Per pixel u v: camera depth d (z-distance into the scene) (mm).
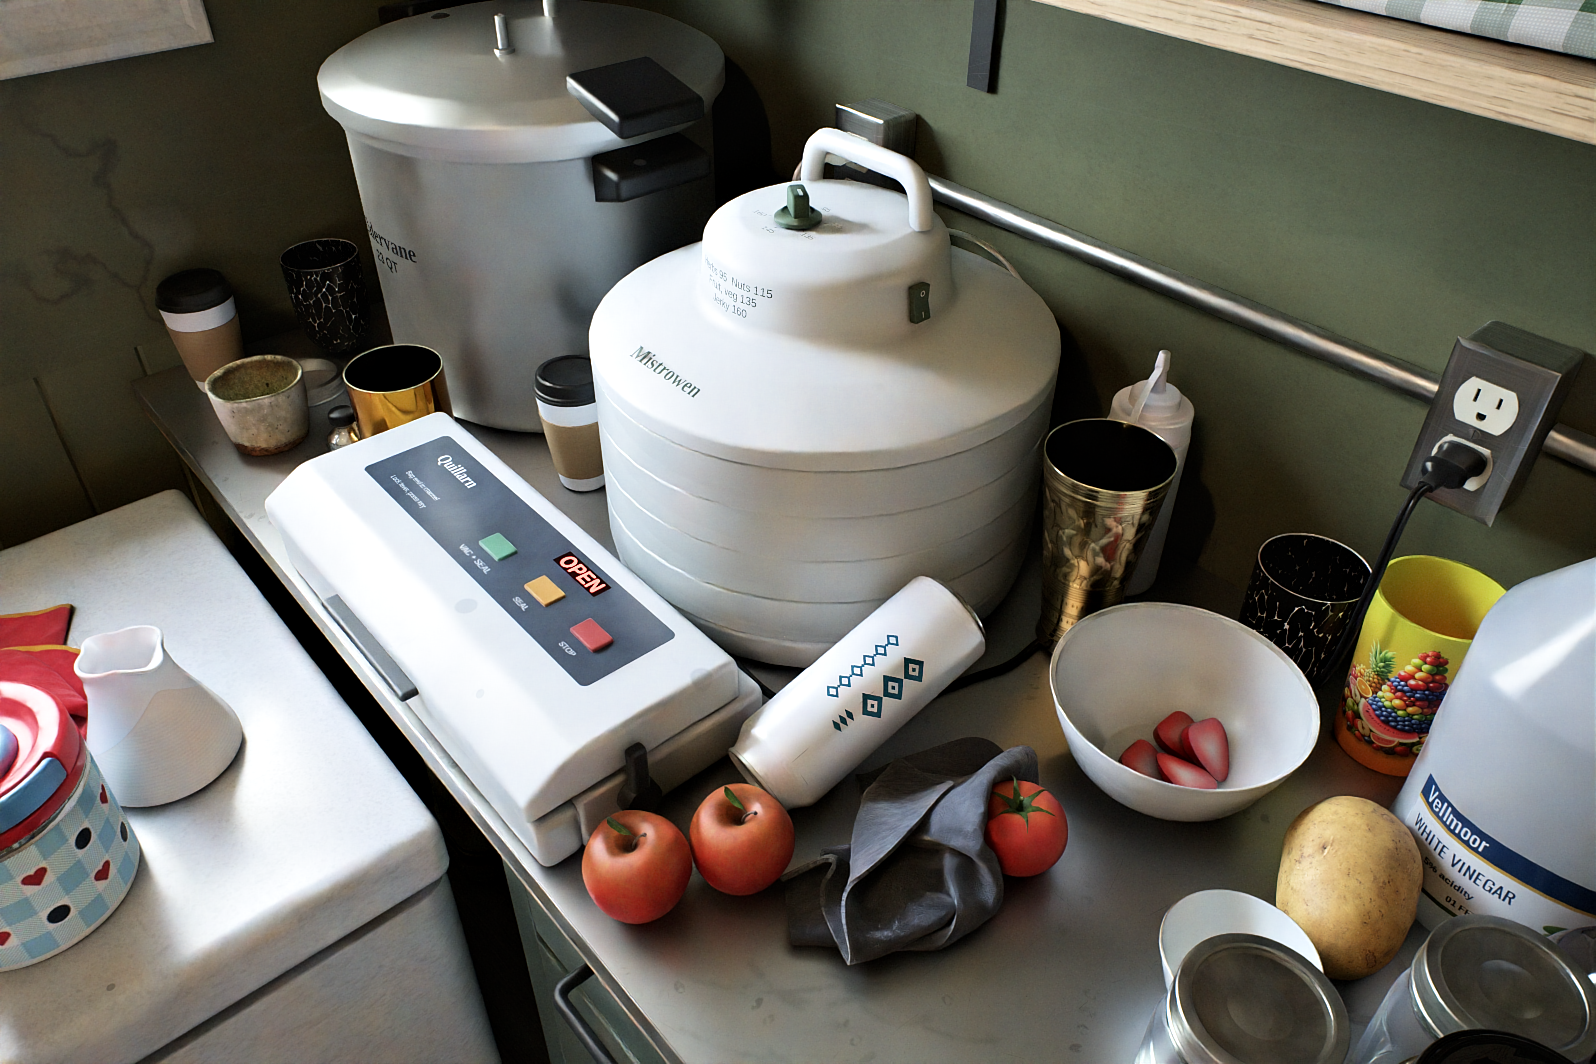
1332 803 658
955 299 809
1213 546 914
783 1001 632
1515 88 435
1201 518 908
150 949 710
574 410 935
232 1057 761
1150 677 796
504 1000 1447
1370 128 695
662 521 793
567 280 965
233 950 716
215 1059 752
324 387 1101
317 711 865
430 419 925
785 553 760
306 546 827
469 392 1036
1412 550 784
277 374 1061
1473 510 695
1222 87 755
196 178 1095
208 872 753
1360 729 754
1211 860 706
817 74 1035
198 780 799
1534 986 501
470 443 899
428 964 850
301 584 901
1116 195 849
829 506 734
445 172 908
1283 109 730
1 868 652
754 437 718
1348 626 711
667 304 814
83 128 1016
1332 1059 473
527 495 846
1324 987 498
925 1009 629
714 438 722
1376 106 687
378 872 766
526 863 701
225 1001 728
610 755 675
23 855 658
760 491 733
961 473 746
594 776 675
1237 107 752
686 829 722
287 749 835
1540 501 707
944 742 779
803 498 731
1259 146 752
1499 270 672
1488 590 723
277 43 1086
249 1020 756
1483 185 660
